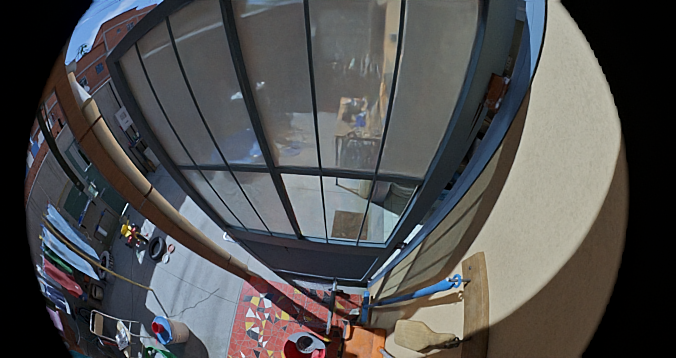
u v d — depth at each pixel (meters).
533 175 0.165
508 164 0.229
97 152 0.309
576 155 0.070
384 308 0.950
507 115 0.212
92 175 1.432
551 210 0.123
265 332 1.438
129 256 1.782
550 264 0.106
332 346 1.362
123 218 2.020
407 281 0.698
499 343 0.144
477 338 0.191
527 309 0.121
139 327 1.168
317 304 1.617
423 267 0.573
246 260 1.890
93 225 1.454
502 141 0.242
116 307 1.207
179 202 2.390
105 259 1.541
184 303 1.528
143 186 0.591
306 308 1.596
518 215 0.197
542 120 0.130
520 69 0.143
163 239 1.972
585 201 0.056
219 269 1.815
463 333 0.237
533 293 0.122
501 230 0.237
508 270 0.195
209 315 1.488
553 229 0.114
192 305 1.529
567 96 0.062
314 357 1.271
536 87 0.123
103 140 0.330
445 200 0.480
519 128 0.189
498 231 0.245
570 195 0.086
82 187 0.256
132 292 1.452
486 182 0.299
